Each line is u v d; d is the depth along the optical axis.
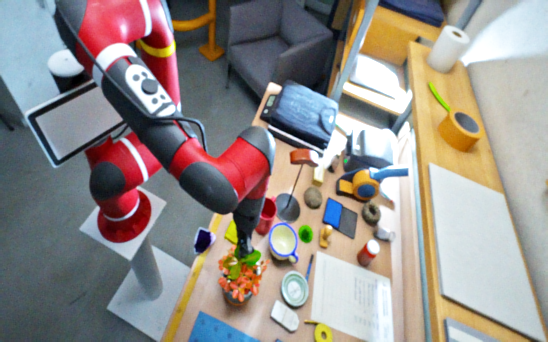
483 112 0.882
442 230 0.590
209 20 2.814
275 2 2.539
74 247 1.752
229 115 2.647
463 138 0.739
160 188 2.089
